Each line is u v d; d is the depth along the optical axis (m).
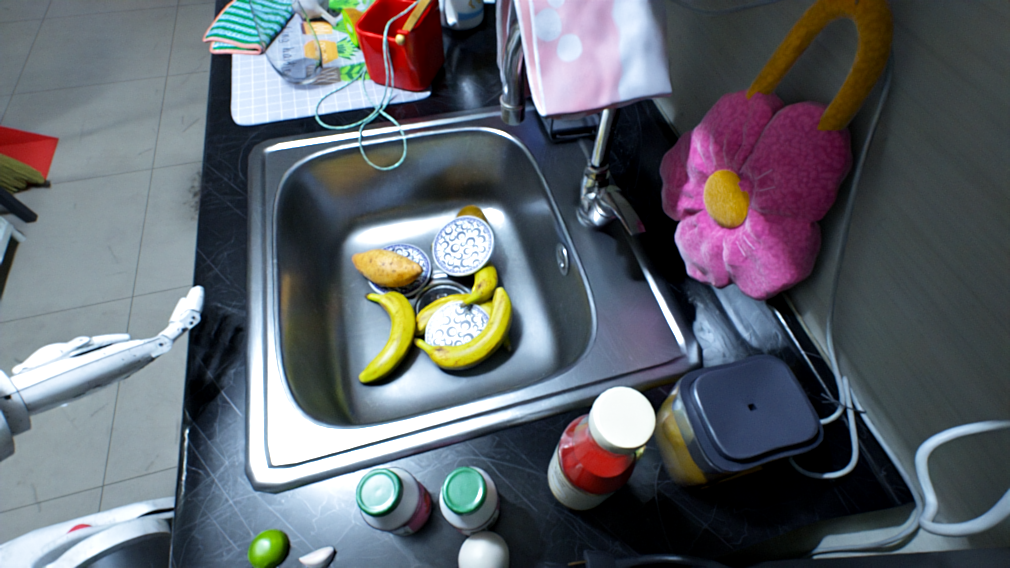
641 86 0.384
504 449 0.455
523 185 0.707
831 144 0.325
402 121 0.685
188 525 0.409
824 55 0.345
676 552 0.416
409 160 0.701
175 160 1.802
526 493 0.435
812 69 0.357
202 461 0.437
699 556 0.415
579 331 0.574
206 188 0.610
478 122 0.696
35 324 1.426
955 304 0.295
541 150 0.671
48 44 2.139
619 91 0.384
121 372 0.394
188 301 0.473
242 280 0.540
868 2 0.280
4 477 1.204
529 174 0.675
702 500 0.439
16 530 1.144
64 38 2.167
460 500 0.332
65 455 1.238
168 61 2.115
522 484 0.439
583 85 0.379
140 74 2.059
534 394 0.482
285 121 0.682
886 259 0.333
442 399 0.628
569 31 0.368
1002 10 0.242
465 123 0.694
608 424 0.264
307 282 0.627
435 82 0.746
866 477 0.368
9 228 1.530
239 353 0.494
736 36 0.426
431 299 0.750
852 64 0.326
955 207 0.283
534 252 0.726
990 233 0.269
